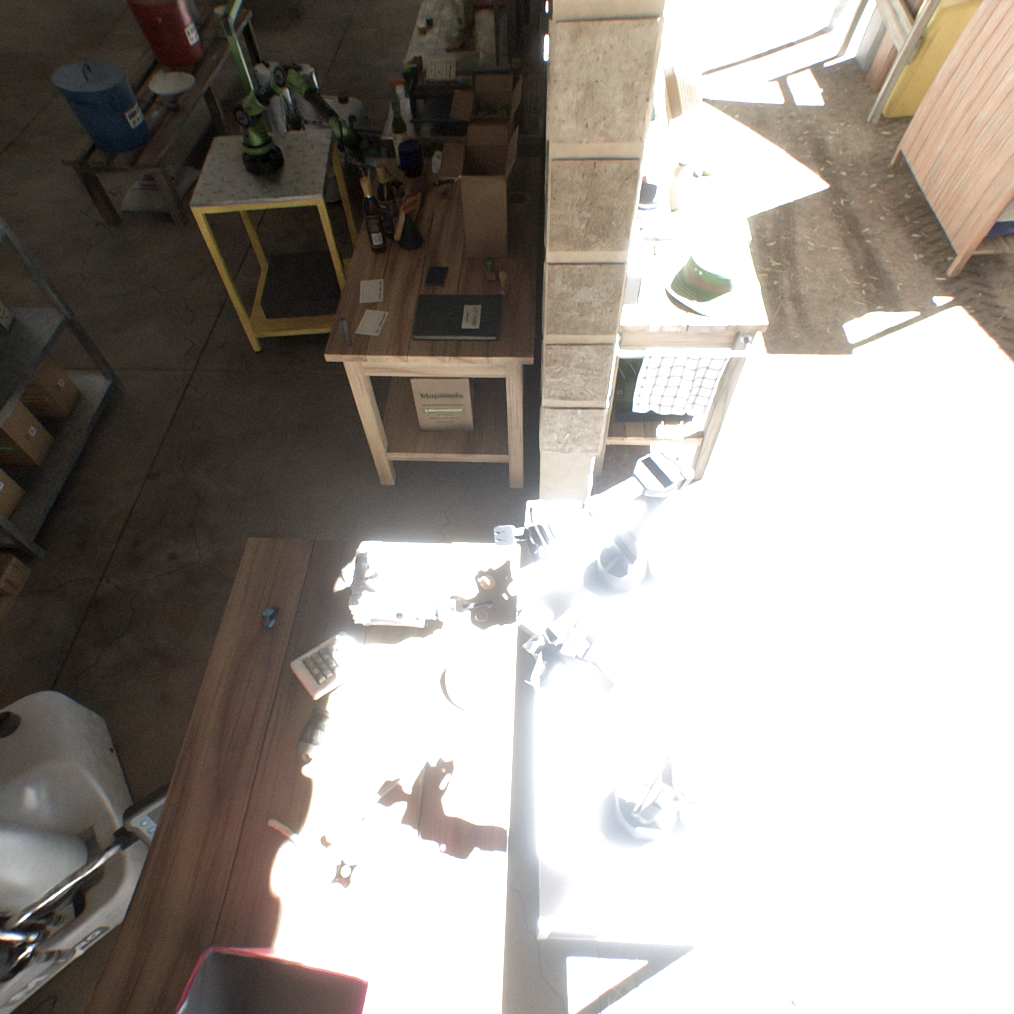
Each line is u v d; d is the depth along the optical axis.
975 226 3.361
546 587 1.843
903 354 3.230
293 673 1.600
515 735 2.272
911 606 2.480
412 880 1.341
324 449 3.046
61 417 3.063
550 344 1.850
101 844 1.967
